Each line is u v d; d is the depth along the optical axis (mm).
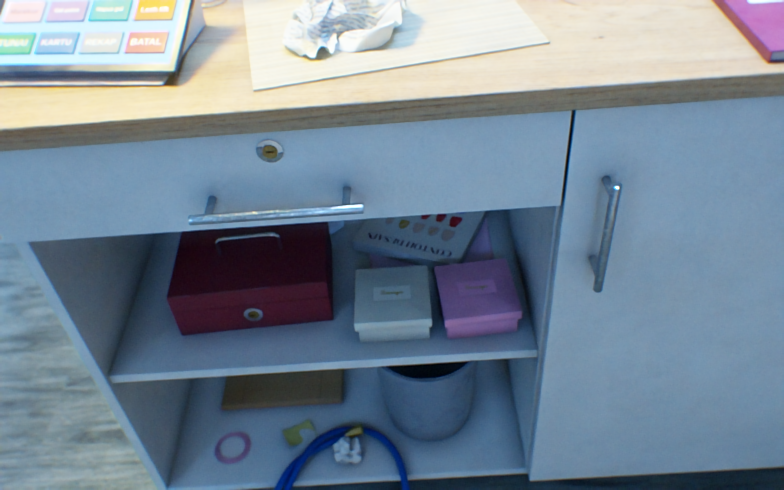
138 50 778
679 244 892
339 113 732
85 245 1046
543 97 724
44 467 1462
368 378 1464
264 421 1404
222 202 830
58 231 855
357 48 795
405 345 1096
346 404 1420
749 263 918
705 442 1208
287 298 1104
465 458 1311
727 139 785
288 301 1108
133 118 732
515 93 720
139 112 739
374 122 740
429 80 746
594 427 1170
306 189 820
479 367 1465
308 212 788
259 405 1418
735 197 842
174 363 1102
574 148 789
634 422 1162
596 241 885
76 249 1017
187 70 802
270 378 1461
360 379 1464
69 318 987
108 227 852
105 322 1096
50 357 1686
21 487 1431
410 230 1265
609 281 935
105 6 810
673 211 854
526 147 786
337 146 780
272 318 1132
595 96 725
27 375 1650
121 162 788
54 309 974
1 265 1951
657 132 776
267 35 848
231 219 791
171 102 750
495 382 1434
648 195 837
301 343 1114
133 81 780
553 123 766
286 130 745
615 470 1265
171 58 773
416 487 1370
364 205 838
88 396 1591
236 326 1138
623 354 1040
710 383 1094
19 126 736
